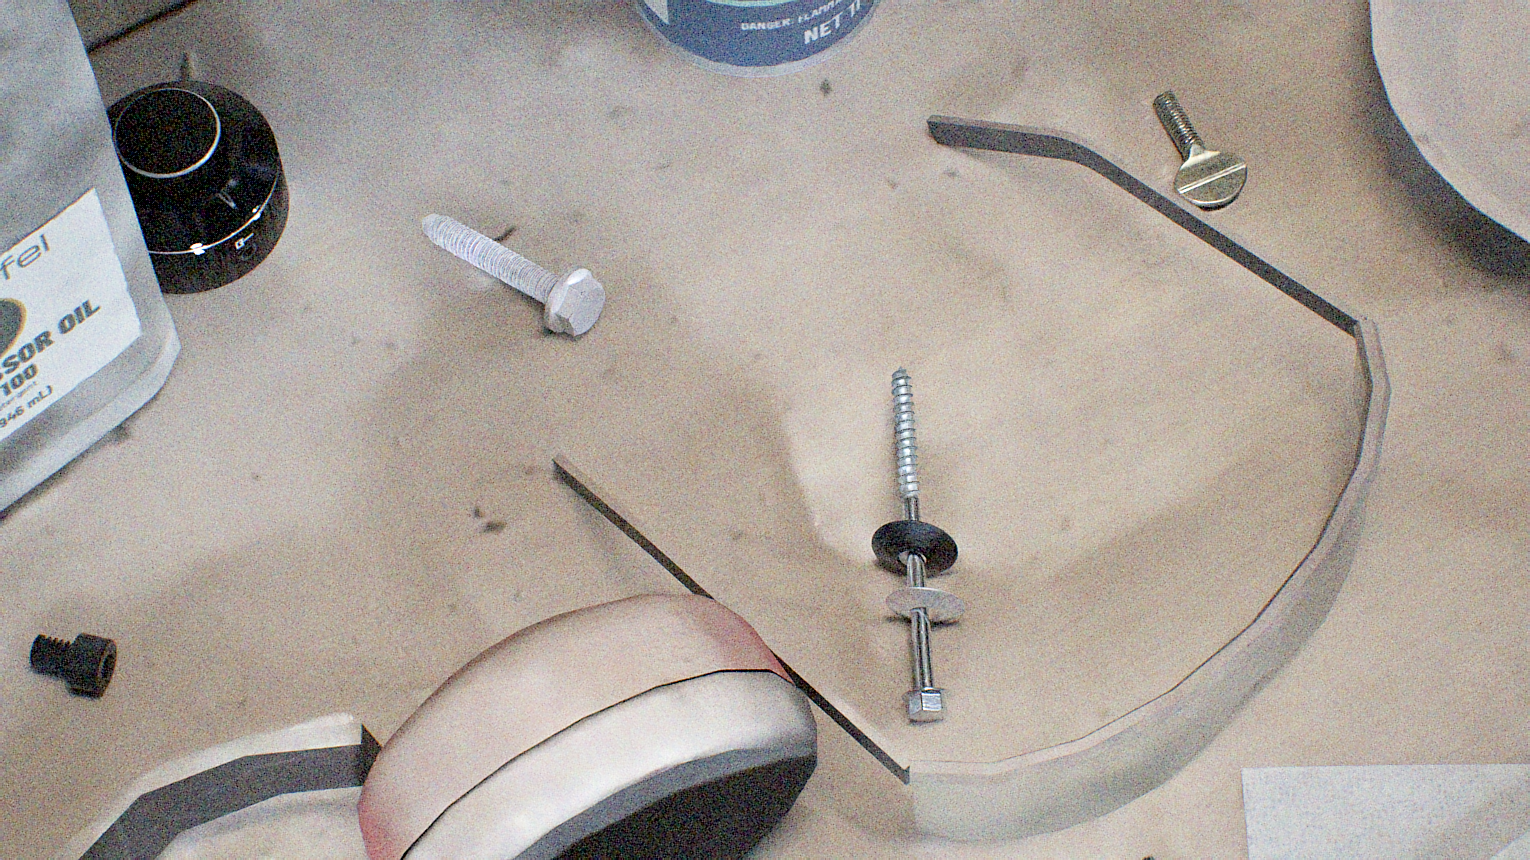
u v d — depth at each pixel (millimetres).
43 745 949
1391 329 994
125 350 962
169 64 1040
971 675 952
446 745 867
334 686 954
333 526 975
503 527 974
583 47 1040
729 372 993
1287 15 1039
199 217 988
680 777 866
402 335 1000
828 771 941
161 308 969
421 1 1048
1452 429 980
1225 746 941
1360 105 1025
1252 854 927
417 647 959
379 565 970
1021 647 955
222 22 1046
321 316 1003
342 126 1030
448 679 887
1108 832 932
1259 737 942
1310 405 984
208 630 962
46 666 952
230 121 999
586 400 990
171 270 996
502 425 987
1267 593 960
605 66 1037
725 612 890
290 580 968
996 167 1019
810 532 971
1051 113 1027
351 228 1015
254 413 990
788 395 989
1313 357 991
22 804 942
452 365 996
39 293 917
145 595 967
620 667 866
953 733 945
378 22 1045
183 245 988
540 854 863
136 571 970
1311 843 928
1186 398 986
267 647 960
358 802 890
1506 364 988
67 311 930
